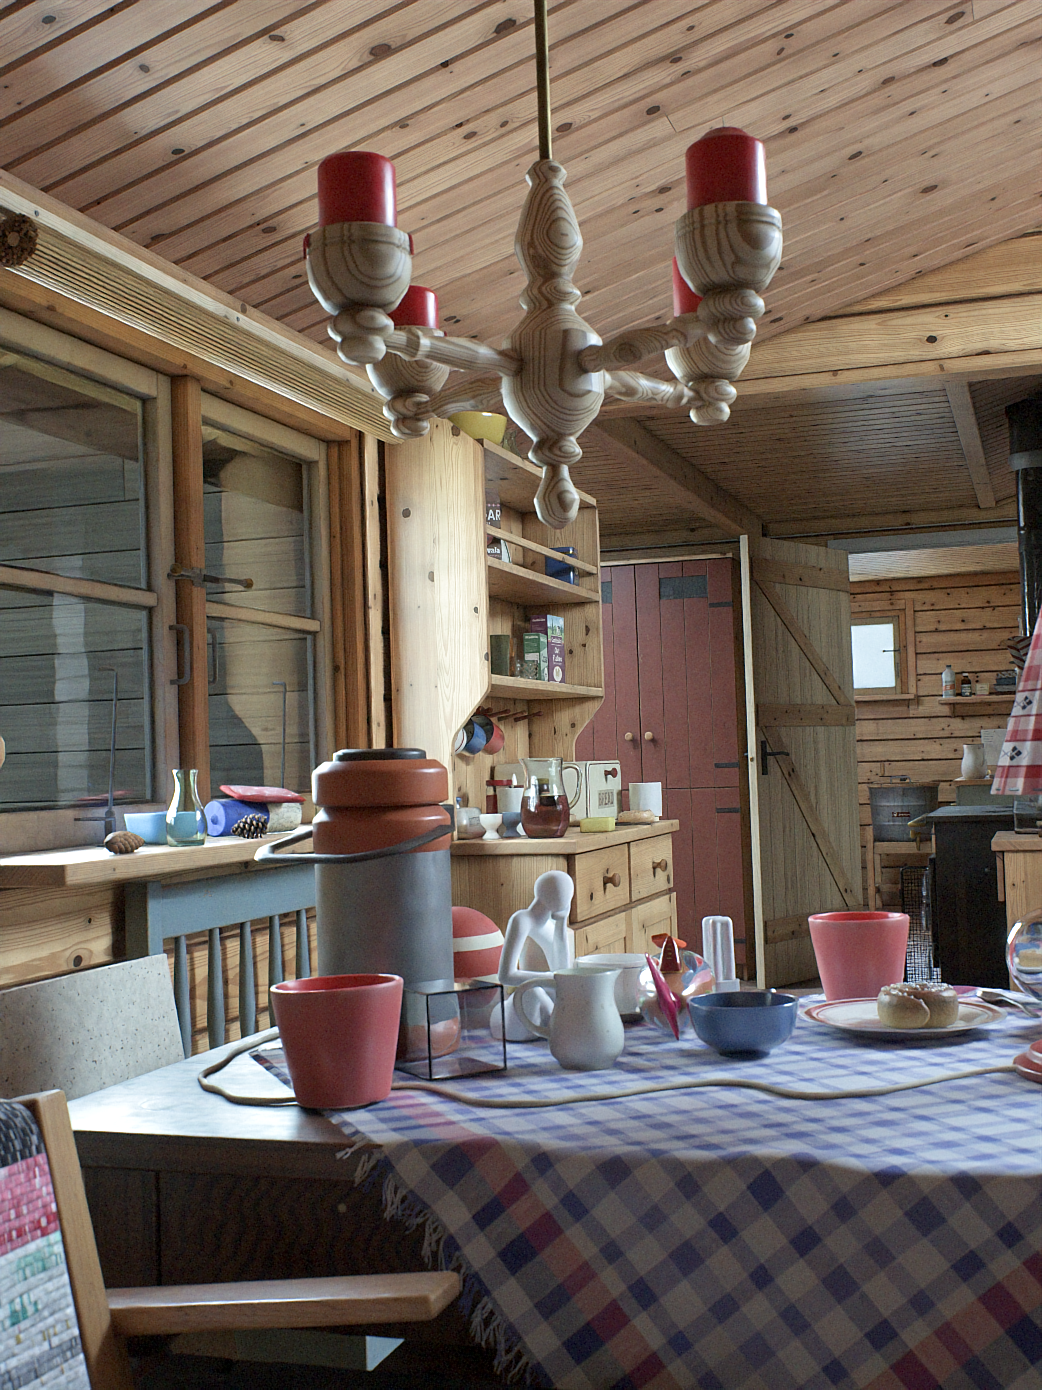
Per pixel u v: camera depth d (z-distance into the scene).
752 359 3.867
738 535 7.294
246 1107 1.298
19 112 2.005
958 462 6.252
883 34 2.509
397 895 1.469
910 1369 1.020
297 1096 1.282
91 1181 1.271
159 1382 1.116
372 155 1.275
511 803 3.383
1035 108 2.987
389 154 2.394
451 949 1.519
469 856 3.217
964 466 6.344
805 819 7.094
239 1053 1.548
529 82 2.315
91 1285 1.052
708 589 7.192
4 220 2.029
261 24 1.973
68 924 2.202
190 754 2.600
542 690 3.603
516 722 4.009
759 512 7.372
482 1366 1.352
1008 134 3.070
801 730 7.117
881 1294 1.030
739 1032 1.410
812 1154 1.057
